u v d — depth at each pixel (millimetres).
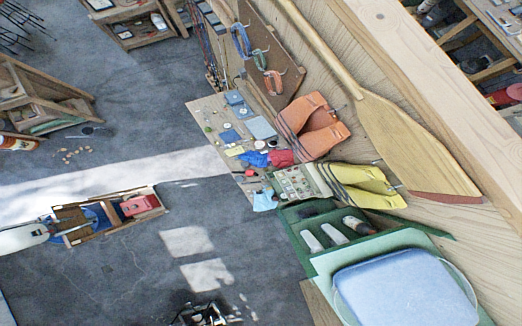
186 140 2409
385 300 539
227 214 2292
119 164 2395
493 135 344
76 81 2540
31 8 2685
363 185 745
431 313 532
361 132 597
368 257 606
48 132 2292
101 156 2413
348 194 806
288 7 499
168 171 2370
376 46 379
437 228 553
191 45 2558
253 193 1426
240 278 2205
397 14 375
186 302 2190
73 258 2278
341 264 605
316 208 1363
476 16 1653
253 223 2272
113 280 2237
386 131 465
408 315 536
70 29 2632
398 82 384
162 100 2479
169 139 2416
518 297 447
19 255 2298
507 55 1653
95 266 2261
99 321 2190
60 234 1448
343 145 750
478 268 505
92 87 2524
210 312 2171
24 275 2269
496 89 2285
